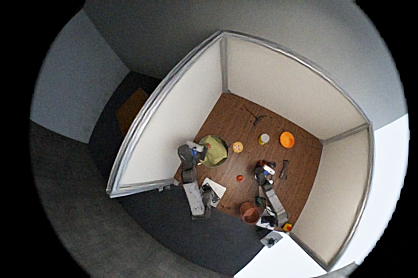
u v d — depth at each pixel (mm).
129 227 1224
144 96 1071
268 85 794
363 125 359
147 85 2424
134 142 356
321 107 621
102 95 2213
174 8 570
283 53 451
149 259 820
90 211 746
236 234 1404
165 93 405
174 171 925
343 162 532
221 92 1133
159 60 1626
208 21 675
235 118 1071
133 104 1059
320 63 511
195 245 1362
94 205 938
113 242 647
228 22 628
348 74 369
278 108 975
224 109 1106
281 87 733
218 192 879
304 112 797
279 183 870
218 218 1517
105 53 1544
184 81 526
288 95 759
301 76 538
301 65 471
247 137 1011
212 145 930
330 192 543
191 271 960
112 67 2070
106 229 758
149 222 1507
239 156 970
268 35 592
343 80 446
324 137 860
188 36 928
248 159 956
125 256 571
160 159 642
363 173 278
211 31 781
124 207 1589
